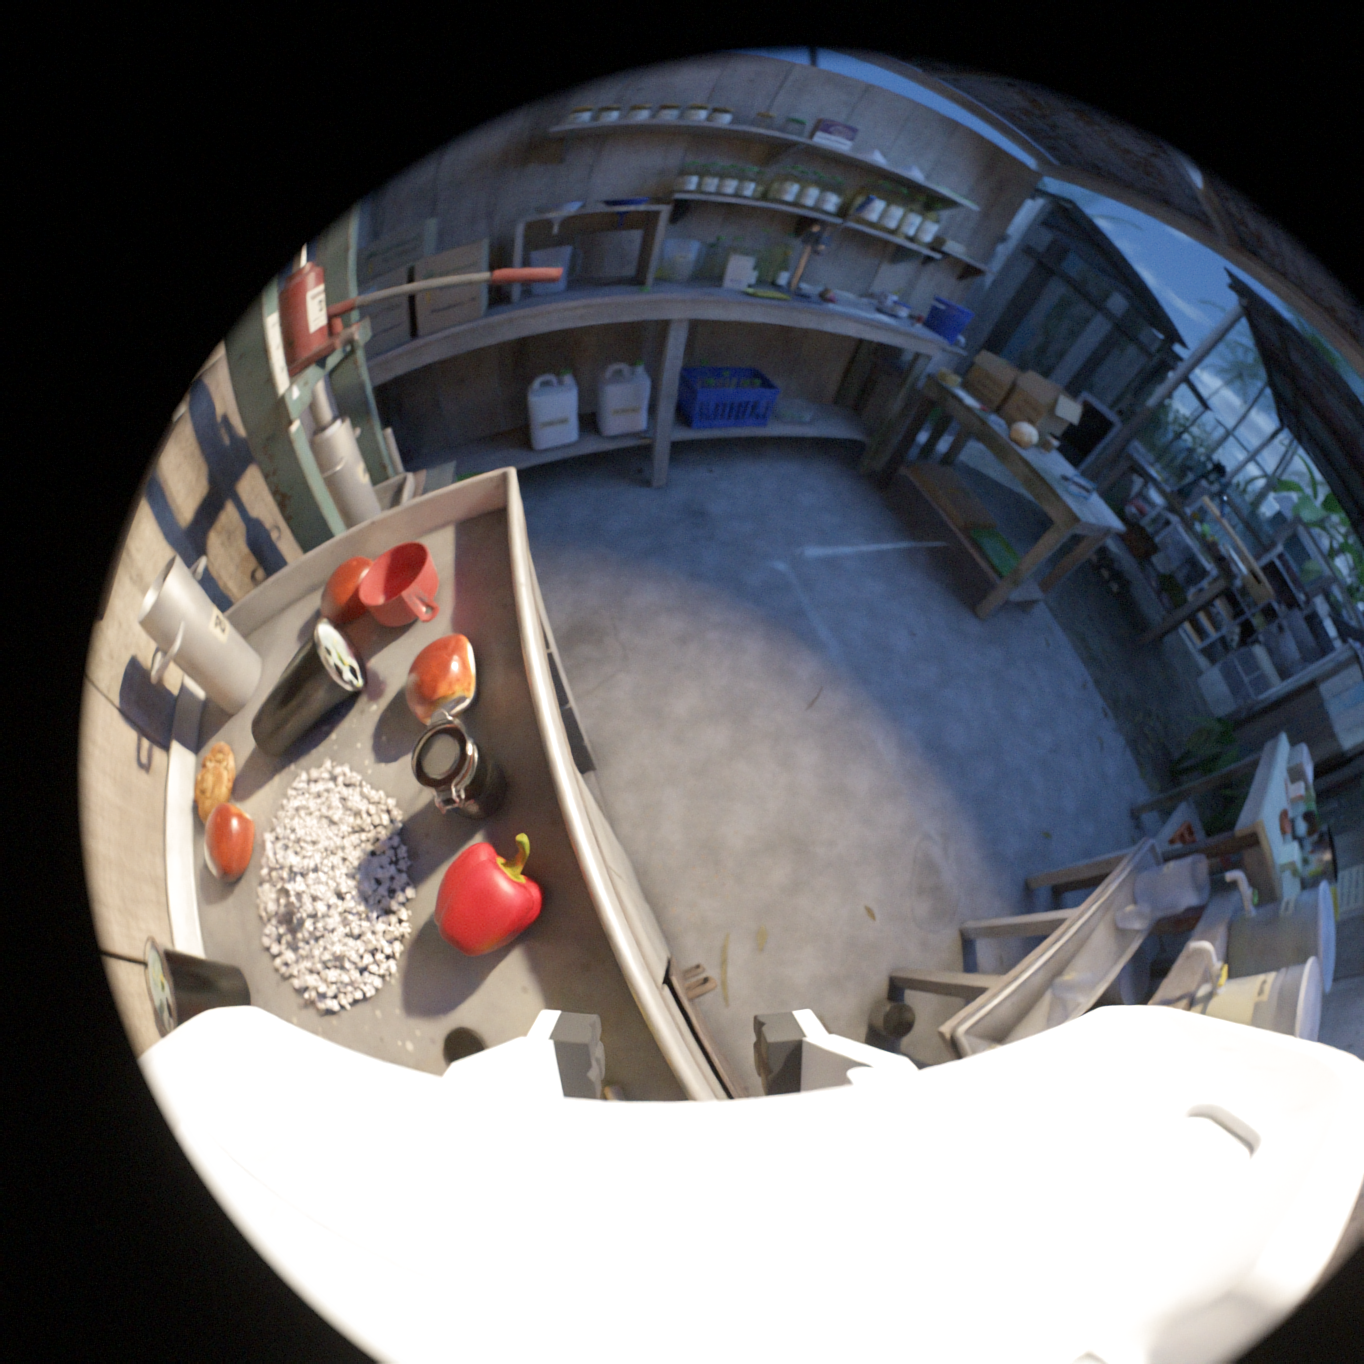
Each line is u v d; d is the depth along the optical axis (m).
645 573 1.454
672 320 0.908
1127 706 2.105
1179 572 3.206
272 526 0.335
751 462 1.854
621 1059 0.301
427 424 1.007
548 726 0.319
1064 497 1.268
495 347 0.892
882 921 1.285
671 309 0.852
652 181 0.447
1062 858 1.579
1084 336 2.240
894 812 1.420
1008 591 1.700
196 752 0.175
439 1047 0.247
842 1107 0.053
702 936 1.126
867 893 1.302
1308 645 1.751
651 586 1.442
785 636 1.528
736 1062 1.029
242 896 0.187
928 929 1.318
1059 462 1.454
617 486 1.570
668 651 1.377
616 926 0.289
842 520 1.861
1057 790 1.687
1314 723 1.466
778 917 1.203
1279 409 1.348
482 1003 0.278
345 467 0.336
